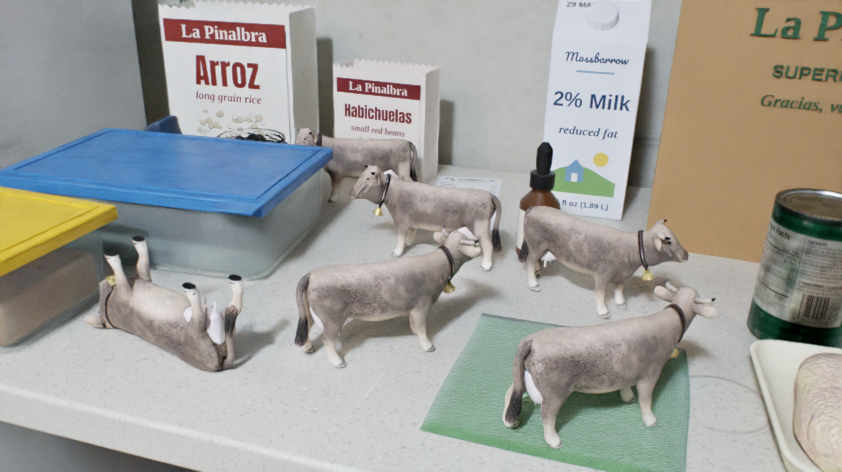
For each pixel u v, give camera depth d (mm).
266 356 531
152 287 519
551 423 431
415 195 668
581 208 802
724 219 697
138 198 621
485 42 922
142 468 1126
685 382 508
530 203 674
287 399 483
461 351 543
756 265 696
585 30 741
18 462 878
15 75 796
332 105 1018
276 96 872
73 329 560
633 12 745
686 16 644
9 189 615
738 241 701
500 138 963
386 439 448
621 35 731
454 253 531
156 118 1115
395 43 958
